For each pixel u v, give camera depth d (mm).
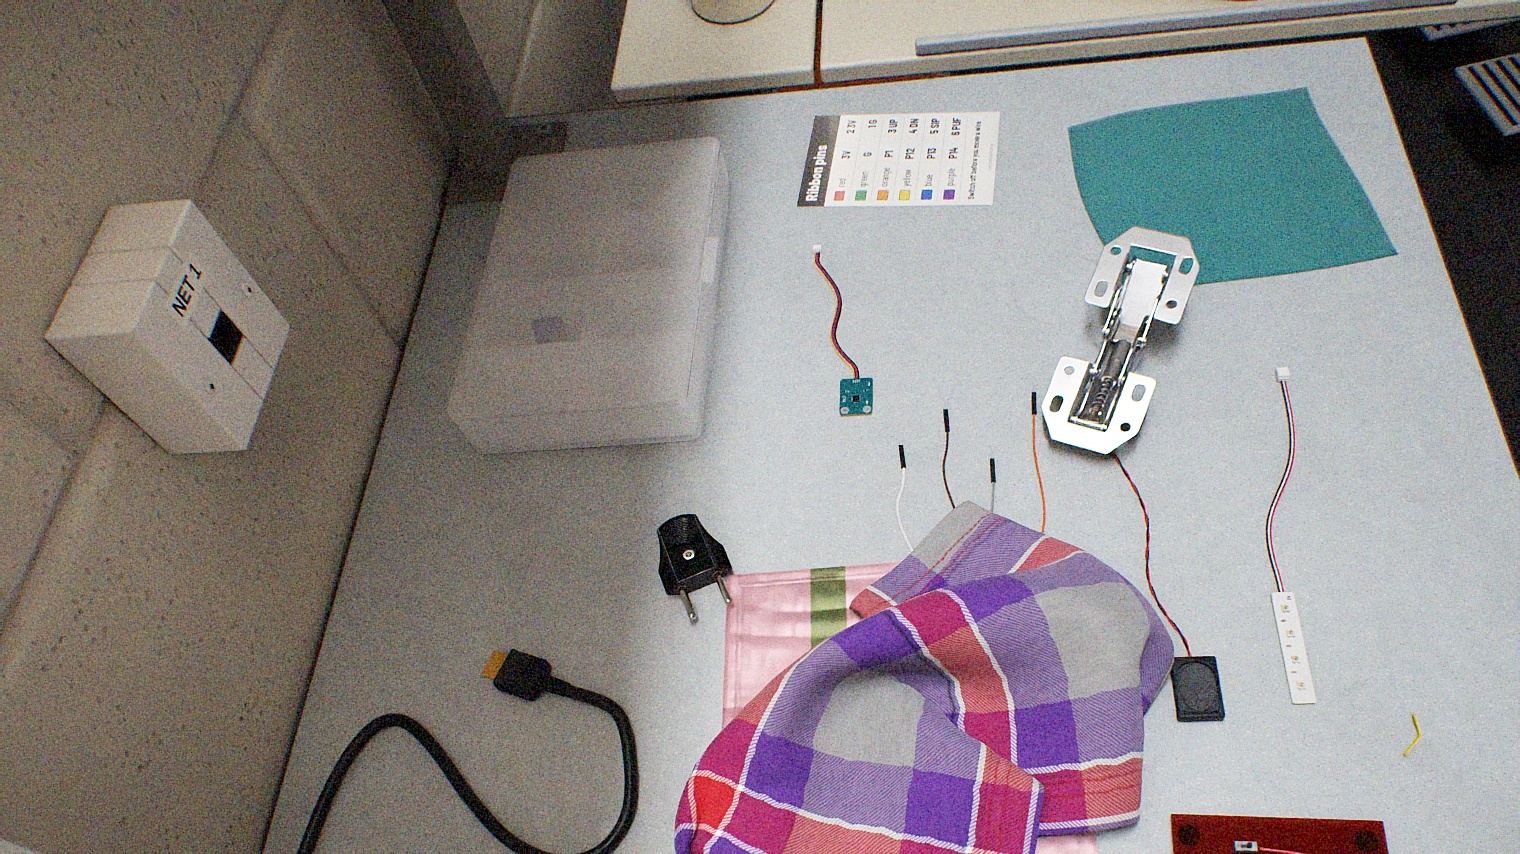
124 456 423
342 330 579
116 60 427
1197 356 565
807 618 515
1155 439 543
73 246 403
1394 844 434
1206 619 491
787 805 455
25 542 377
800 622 515
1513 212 1711
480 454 592
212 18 485
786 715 455
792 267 632
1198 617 492
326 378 562
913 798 450
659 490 565
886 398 576
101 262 402
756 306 621
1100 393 545
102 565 410
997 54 868
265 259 516
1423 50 1917
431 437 602
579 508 565
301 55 551
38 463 383
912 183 654
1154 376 562
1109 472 536
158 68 450
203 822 460
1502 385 1556
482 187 696
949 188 648
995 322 593
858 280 621
